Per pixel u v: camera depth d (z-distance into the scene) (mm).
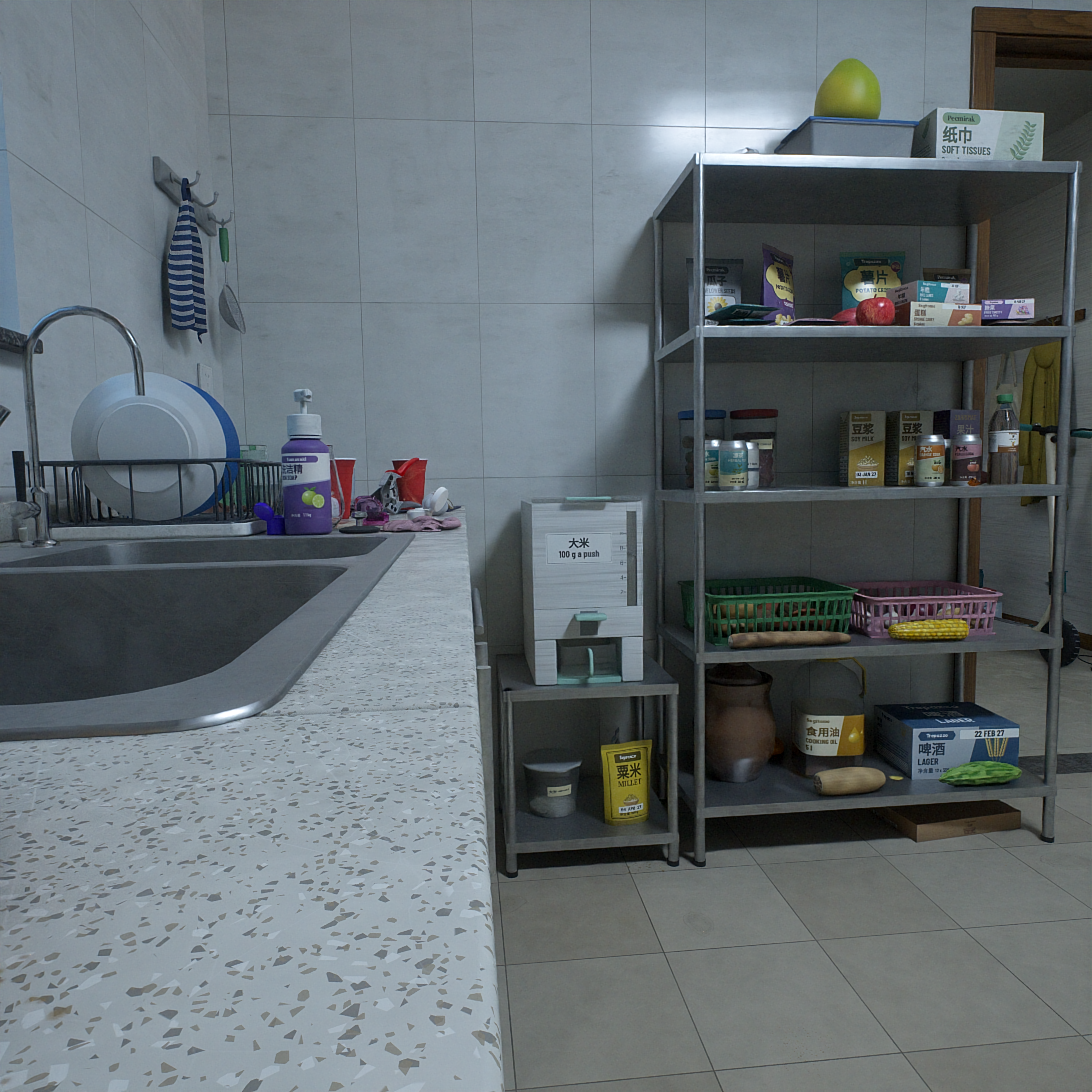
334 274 1990
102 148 1343
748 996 1359
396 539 886
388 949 118
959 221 2089
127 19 1462
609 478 2106
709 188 1813
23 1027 102
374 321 2010
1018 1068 1185
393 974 112
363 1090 91
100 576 627
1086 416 3853
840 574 2196
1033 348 4084
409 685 269
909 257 2137
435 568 618
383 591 496
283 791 179
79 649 627
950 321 1807
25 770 195
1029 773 1966
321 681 276
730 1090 1153
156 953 118
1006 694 3146
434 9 1959
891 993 1360
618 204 2046
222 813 167
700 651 1766
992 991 1360
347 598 449
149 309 1528
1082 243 3848
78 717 228
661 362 2057
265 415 2003
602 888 1724
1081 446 3889
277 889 136
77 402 1231
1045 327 1783
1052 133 4021
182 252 1600
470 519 2078
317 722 229
